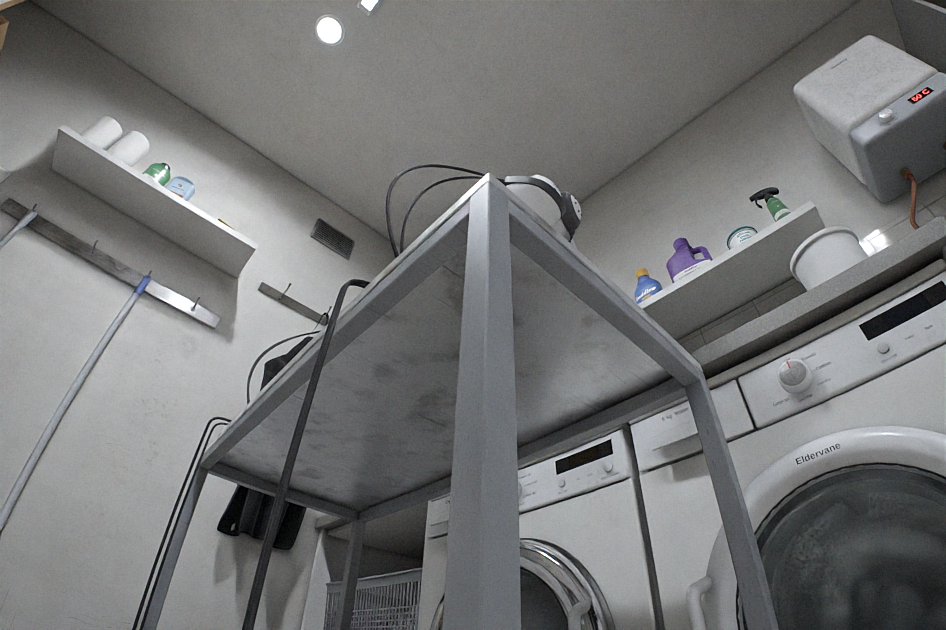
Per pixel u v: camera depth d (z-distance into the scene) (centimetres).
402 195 247.6
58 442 107.4
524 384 65.7
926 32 108.0
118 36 174.8
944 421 45.0
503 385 26.7
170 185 161.4
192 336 155.4
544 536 84.4
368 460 87.0
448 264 48.8
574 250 47.9
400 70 196.3
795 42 175.6
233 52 186.5
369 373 64.5
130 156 150.6
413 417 73.6
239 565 128.6
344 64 193.6
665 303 142.9
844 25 158.4
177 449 133.0
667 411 78.3
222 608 118.1
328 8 174.6
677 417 76.1
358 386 67.1
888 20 140.7
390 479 94.0
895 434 46.1
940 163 102.9
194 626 109.9
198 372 150.8
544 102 206.9
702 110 205.2
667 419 77.4
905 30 118.7
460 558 20.0
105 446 117.0
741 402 68.5
